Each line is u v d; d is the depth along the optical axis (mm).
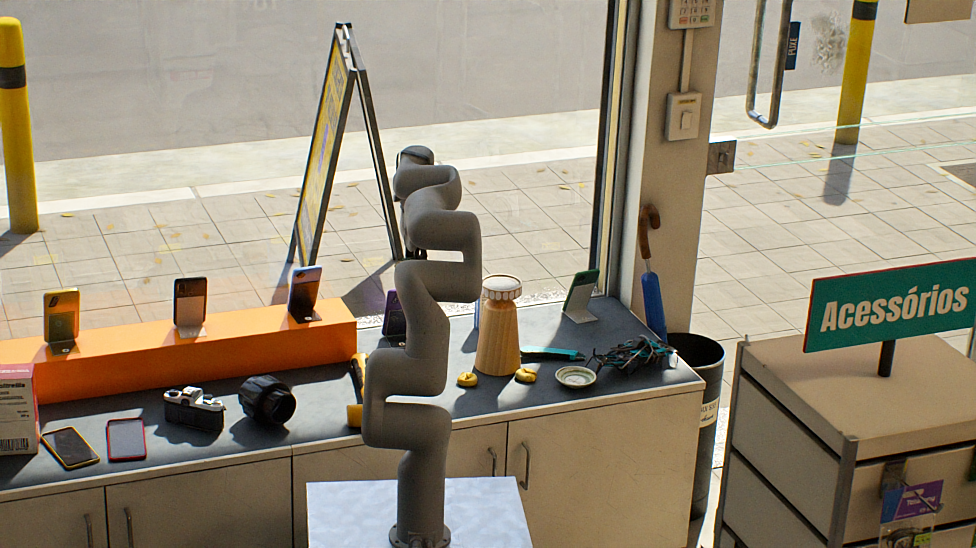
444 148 6914
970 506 2038
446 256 5922
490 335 3940
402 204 3690
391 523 3441
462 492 3558
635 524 4097
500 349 3947
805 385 2037
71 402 3787
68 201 6256
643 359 3988
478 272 3297
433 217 3326
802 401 2006
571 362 4048
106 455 3585
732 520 2215
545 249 6006
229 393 3850
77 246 5889
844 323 2009
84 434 3661
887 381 2054
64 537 3535
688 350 4406
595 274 4219
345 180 6544
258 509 3681
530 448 3880
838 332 2011
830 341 2013
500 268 5843
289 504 3705
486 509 3501
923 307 2043
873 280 1996
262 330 3910
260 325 3933
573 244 6055
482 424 3798
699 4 3992
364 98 5081
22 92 5755
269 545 3733
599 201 4468
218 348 3871
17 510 3467
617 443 3967
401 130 7094
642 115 4124
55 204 6225
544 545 4021
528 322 4238
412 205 3394
